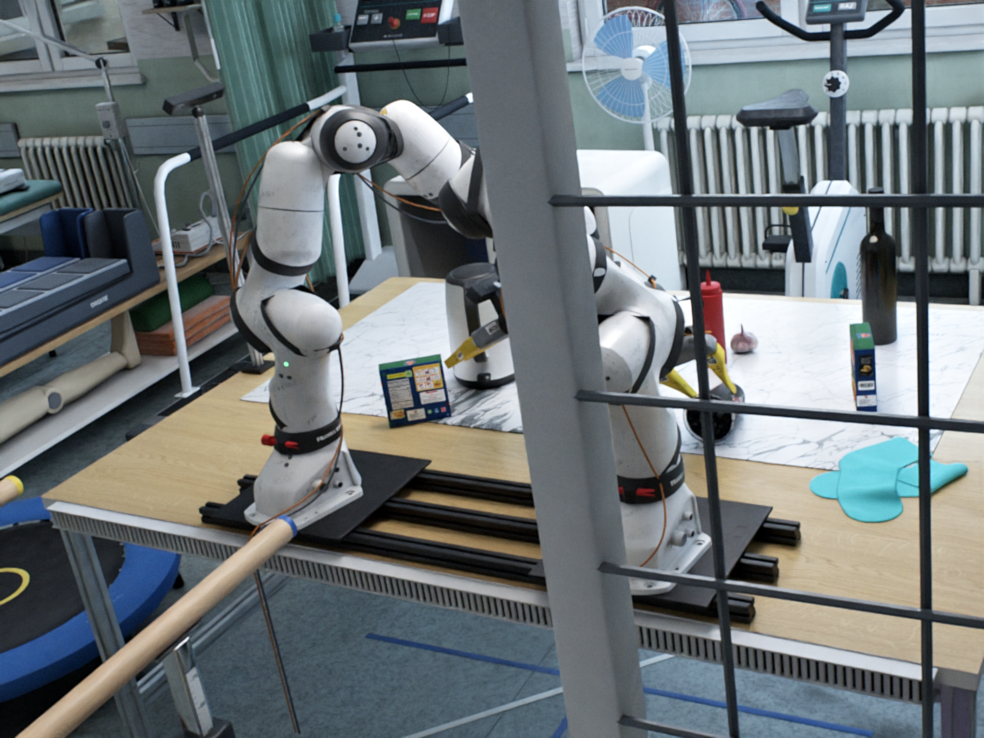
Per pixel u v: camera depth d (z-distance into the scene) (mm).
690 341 2270
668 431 1868
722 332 2607
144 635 1795
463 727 2832
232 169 6064
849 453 2211
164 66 5992
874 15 4505
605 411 651
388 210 4009
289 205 2091
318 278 5407
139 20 5946
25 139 6500
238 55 4867
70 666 2940
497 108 574
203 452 2617
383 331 3119
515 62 560
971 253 4510
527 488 2220
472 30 563
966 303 4647
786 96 3655
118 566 3306
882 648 1714
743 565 1902
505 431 2502
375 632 3227
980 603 1775
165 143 6164
